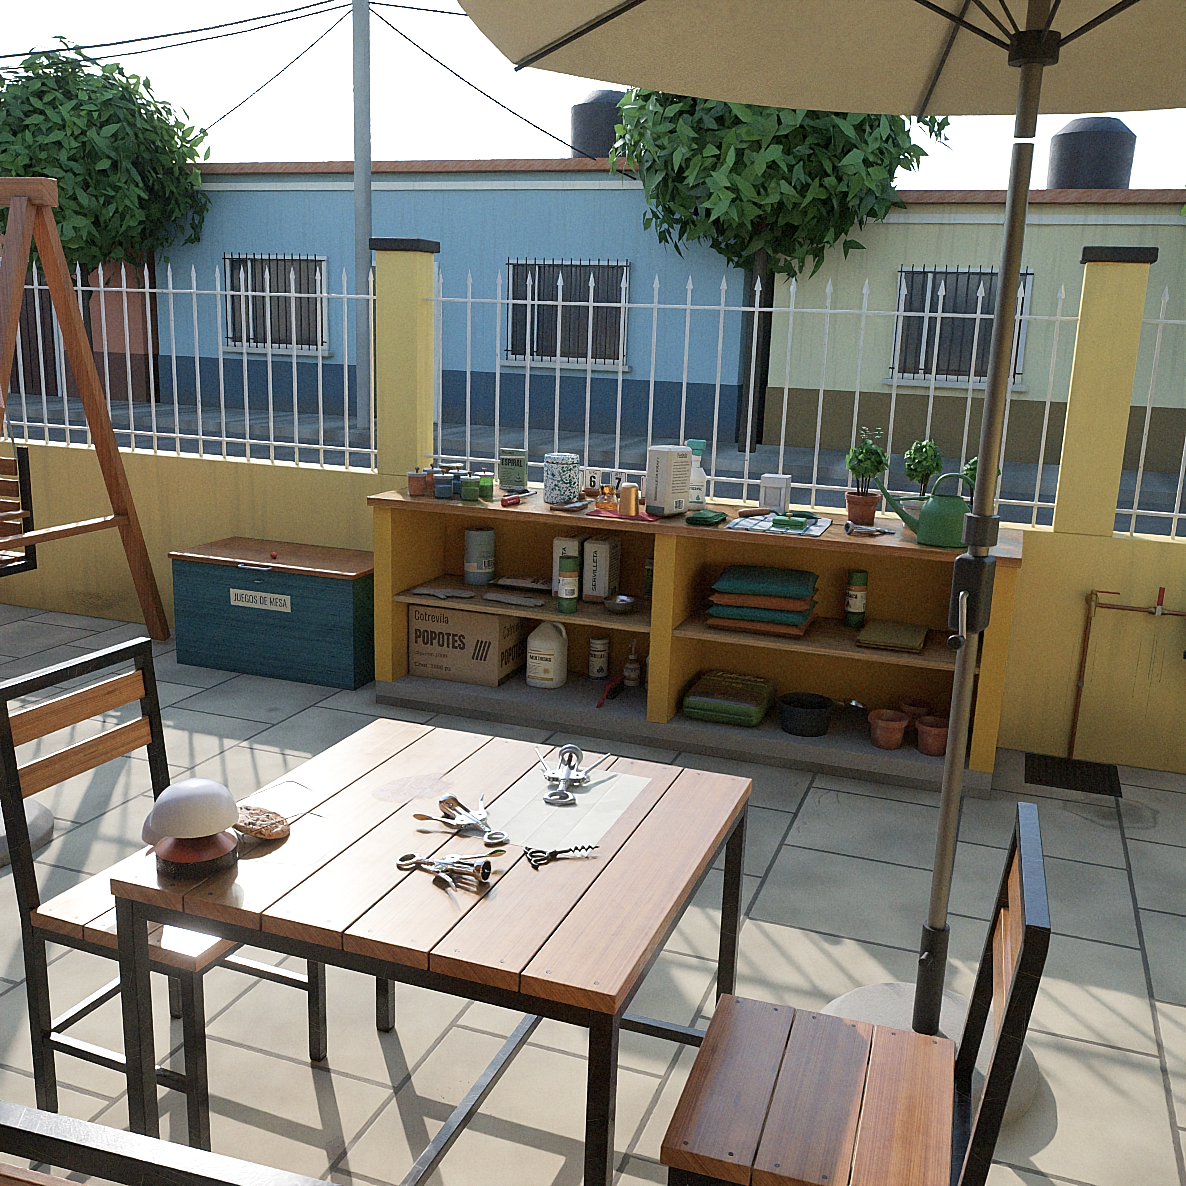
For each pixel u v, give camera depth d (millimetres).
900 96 3111
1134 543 4229
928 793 4076
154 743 2504
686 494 4388
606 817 2039
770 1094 1749
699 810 2083
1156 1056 2633
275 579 4975
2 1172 1041
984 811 3940
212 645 5161
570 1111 2385
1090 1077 2551
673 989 2831
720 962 2300
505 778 2196
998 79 2966
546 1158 2250
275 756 4208
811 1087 1768
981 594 2283
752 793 4024
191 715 4596
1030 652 4430
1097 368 4151
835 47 2813
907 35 2812
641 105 12968
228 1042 2570
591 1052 1539
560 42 2659
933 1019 2527
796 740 4257
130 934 1780
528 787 2157
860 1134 1669
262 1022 2645
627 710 4520
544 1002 1548
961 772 2409
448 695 4683
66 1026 2329
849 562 4494
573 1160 2247
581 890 1778
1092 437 4203
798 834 3713
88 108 15615
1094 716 4398
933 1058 1848
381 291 5041
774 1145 1641
